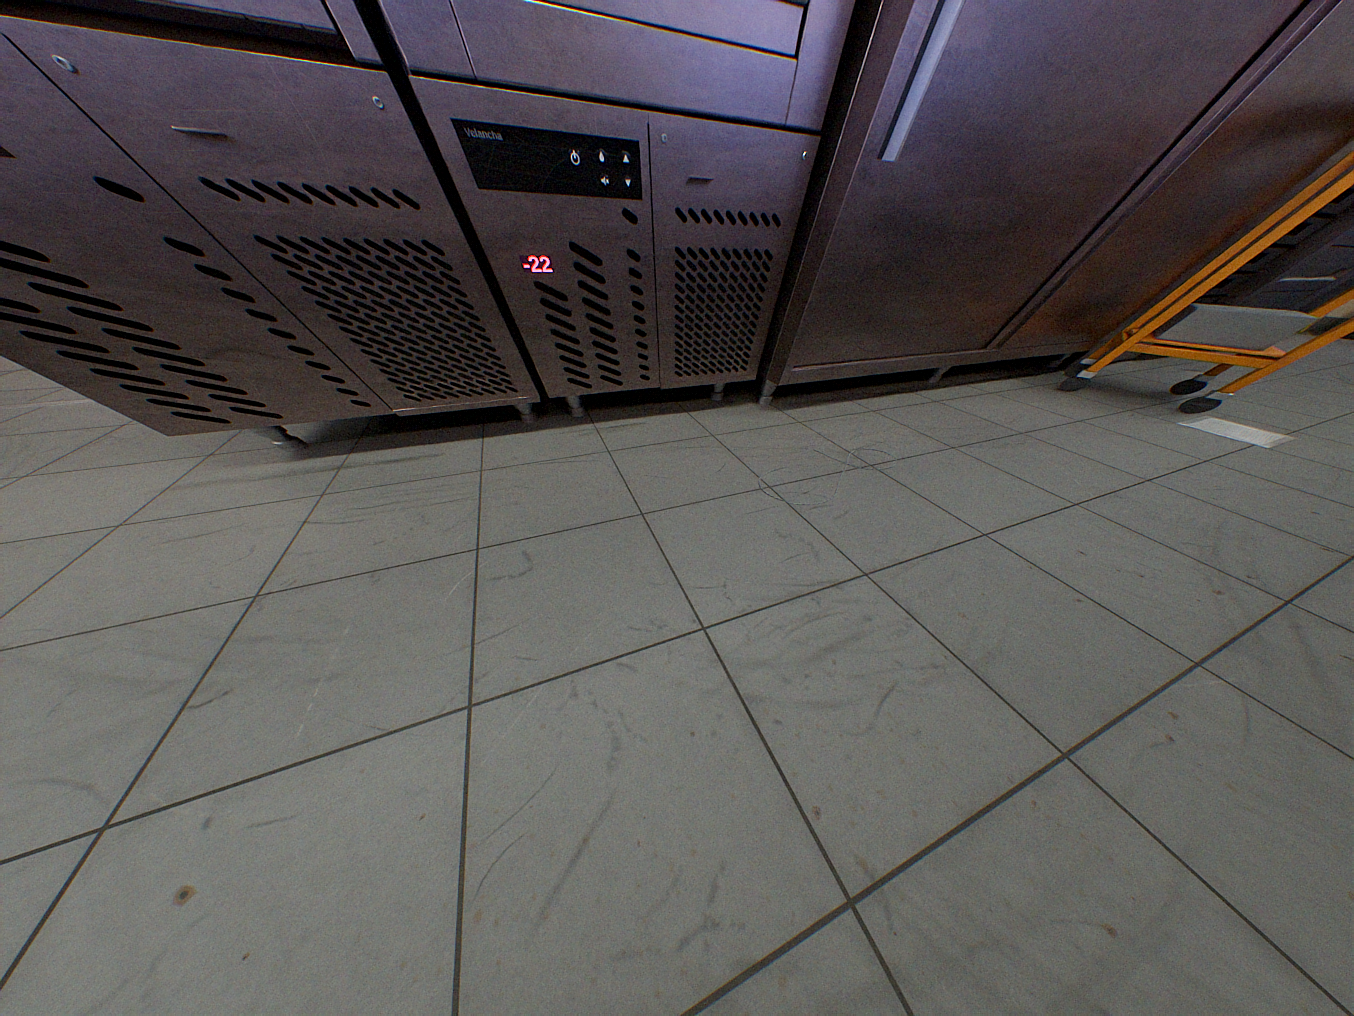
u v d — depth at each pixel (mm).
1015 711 341
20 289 370
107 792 275
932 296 755
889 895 242
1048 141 544
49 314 392
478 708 331
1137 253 822
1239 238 903
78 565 457
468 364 625
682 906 236
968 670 373
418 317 512
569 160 420
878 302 720
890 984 213
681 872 248
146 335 433
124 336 531
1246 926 235
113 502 562
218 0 276
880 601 443
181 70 295
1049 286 830
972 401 1040
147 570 453
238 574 451
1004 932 230
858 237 580
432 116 359
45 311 389
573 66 360
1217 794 292
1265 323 840
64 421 785
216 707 326
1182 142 612
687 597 440
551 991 208
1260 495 665
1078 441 836
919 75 430
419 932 224
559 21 334
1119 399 1088
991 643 399
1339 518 612
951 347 945
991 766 304
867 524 565
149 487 596
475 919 229
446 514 559
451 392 632
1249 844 268
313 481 623
